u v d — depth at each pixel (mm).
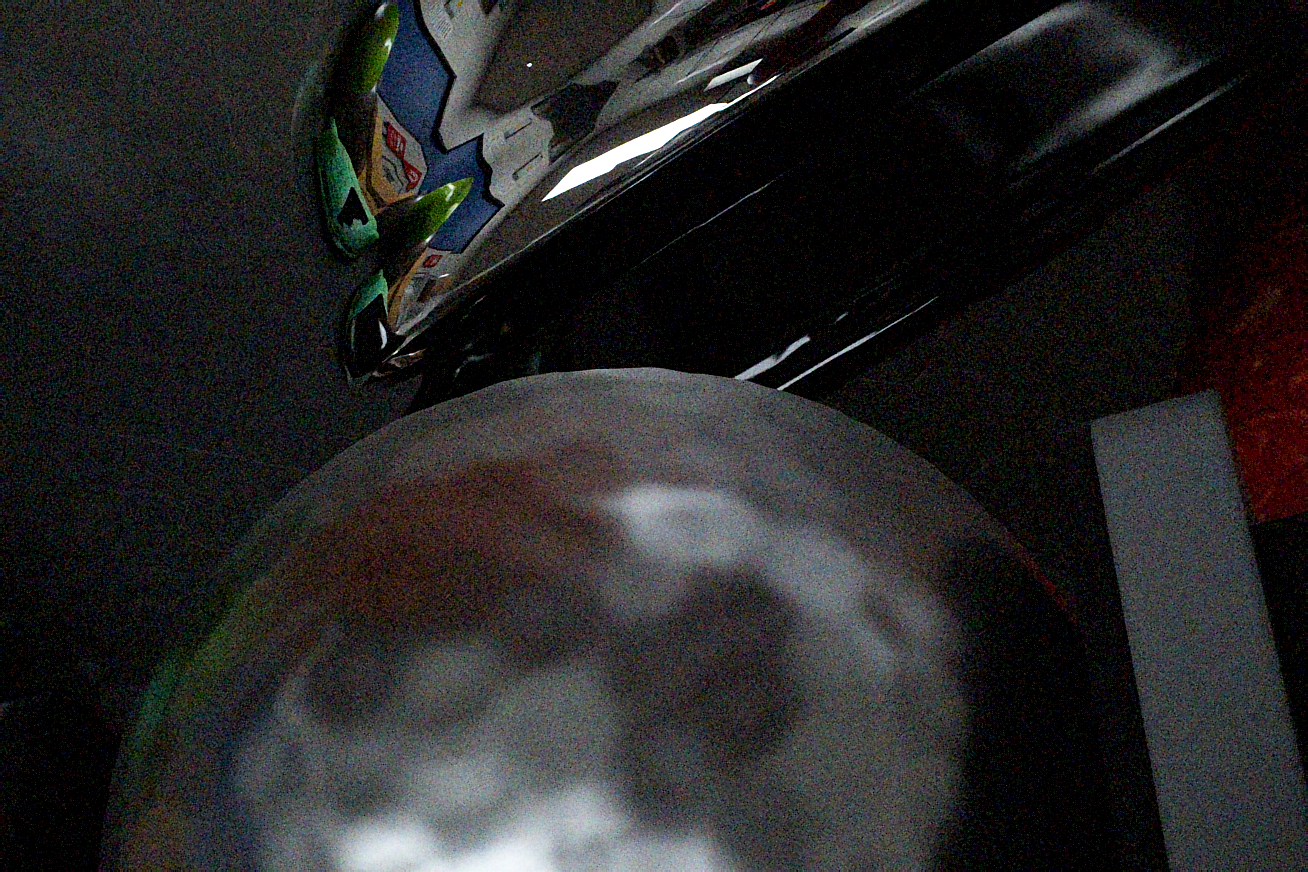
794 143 182
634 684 97
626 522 101
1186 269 251
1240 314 226
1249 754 95
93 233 276
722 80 180
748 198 180
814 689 98
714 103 180
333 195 199
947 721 100
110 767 123
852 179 178
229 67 261
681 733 96
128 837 106
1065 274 254
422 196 191
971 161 176
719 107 180
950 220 174
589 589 99
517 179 184
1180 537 102
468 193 187
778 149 183
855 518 104
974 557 107
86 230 276
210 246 274
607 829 95
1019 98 179
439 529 103
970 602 104
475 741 97
